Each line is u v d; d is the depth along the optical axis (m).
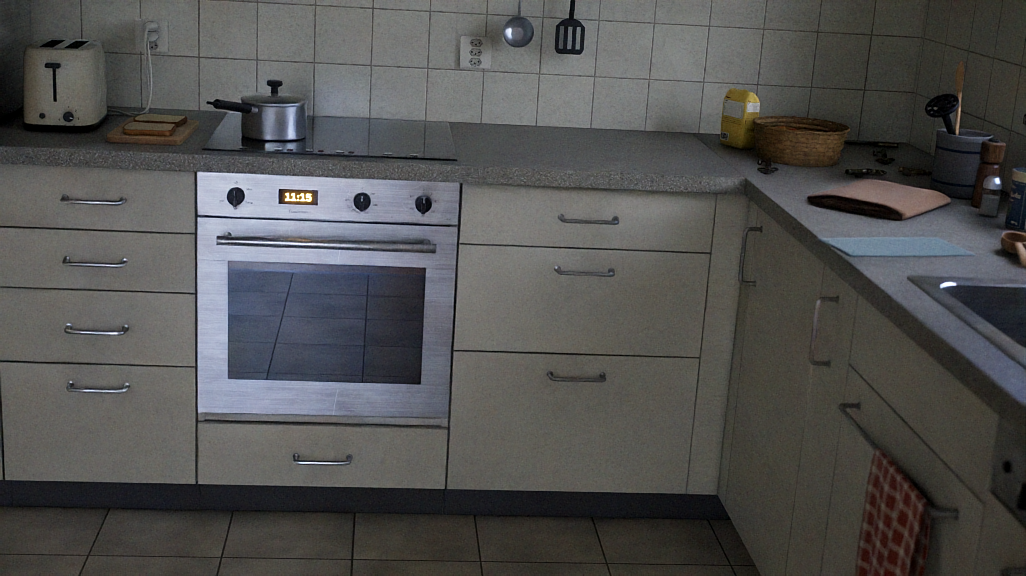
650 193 3.195
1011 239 2.629
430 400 3.293
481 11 3.631
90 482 3.349
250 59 3.616
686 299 3.274
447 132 3.509
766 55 3.725
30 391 3.206
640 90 3.724
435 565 3.193
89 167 3.054
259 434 3.281
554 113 3.722
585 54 3.685
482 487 3.367
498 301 3.238
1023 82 3.139
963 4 3.480
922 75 3.729
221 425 3.267
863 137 3.812
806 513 2.721
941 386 2.096
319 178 3.121
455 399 3.297
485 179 3.133
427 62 3.656
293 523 3.358
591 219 3.200
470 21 3.636
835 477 2.559
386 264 3.190
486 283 3.223
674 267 3.250
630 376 3.318
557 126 3.733
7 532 3.224
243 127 3.275
